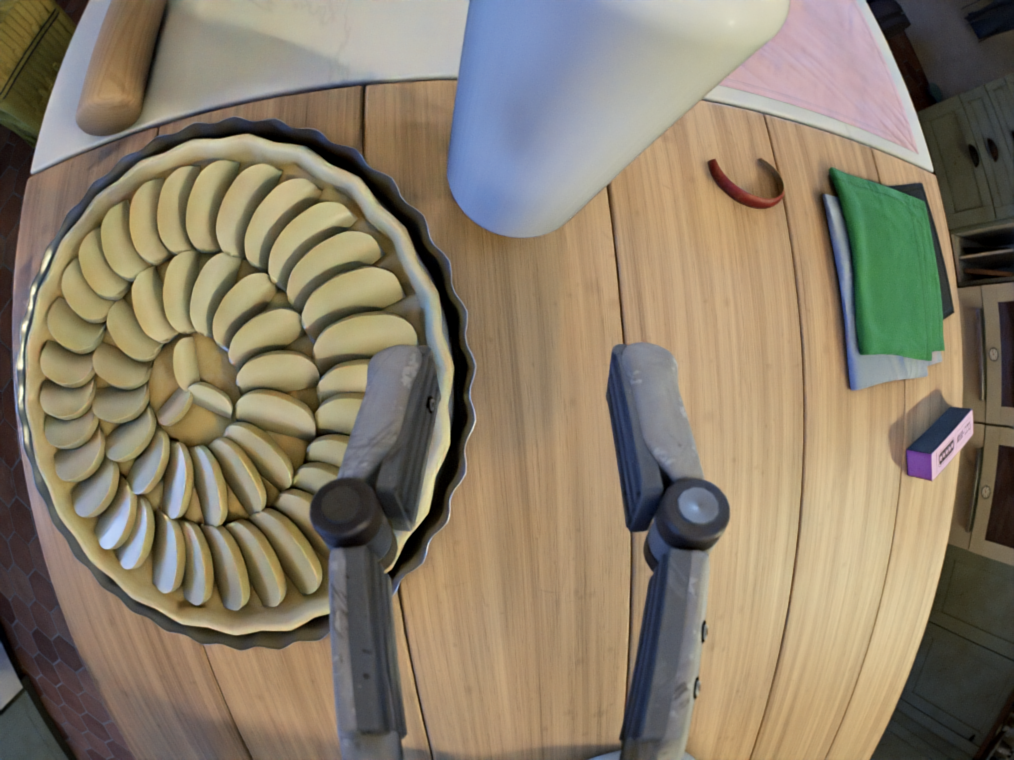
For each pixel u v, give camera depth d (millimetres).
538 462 258
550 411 258
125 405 200
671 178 266
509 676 260
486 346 253
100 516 204
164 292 200
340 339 216
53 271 187
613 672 271
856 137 293
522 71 89
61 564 214
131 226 194
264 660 238
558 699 266
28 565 949
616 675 271
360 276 215
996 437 1123
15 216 913
